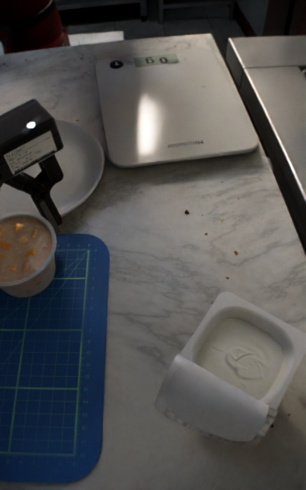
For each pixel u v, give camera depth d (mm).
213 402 248
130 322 338
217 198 411
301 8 1866
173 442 283
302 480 263
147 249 379
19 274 319
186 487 265
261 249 375
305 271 360
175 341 327
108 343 328
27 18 717
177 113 462
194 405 255
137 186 423
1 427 288
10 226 347
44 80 542
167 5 2291
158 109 467
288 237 382
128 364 317
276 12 1914
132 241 384
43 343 326
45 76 547
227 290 352
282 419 288
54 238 333
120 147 432
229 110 464
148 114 462
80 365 315
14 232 343
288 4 1881
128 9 2522
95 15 2487
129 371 314
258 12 2022
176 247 379
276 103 499
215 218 397
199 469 271
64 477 268
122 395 303
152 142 435
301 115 485
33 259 327
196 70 513
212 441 282
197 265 367
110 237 387
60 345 325
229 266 366
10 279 316
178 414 268
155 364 317
